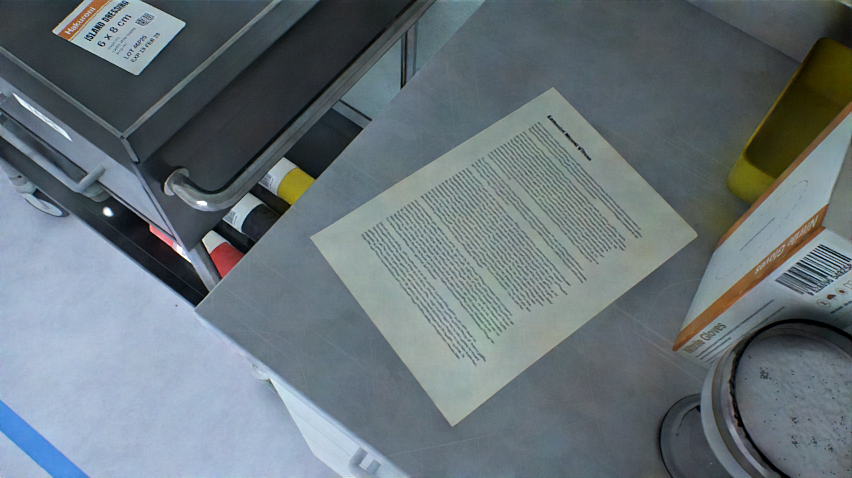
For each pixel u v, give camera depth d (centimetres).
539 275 64.6
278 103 83.4
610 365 61.4
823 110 74.7
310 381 59.0
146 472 139.1
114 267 157.3
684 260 66.3
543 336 62.0
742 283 50.7
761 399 44.8
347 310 62.0
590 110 73.2
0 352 147.4
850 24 71.2
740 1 76.6
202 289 124.9
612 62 76.2
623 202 68.6
